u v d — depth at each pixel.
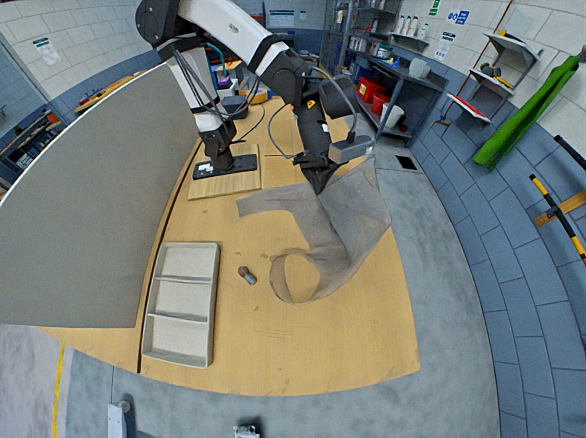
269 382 0.238
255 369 0.249
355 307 0.308
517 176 0.678
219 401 0.701
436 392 0.680
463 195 1.200
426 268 1.139
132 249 0.290
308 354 0.265
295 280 0.335
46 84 0.659
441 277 1.097
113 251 0.238
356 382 0.236
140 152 0.300
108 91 1.187
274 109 0.694
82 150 0.163
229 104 0.579
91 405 0.506
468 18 0.588
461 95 0.987
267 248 0.367
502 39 0.384
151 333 0.256
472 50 0.708
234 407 0.690
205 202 0.424
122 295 0.247
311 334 0.284
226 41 0.170
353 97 0.214
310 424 0.651
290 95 0.227
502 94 0.601
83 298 0.163
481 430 0.453
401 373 0.237
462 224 1.228
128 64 1.642
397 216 1.376
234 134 0.383
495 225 0.888
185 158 0.504
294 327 0.290
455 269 1.125
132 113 0.253
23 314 0.073
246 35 0.162
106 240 0.224
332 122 0.631
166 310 0.285
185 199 0.429
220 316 0.294
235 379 0.237
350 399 0.724
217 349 0.262
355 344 0.272
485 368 0.693
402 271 0.343
